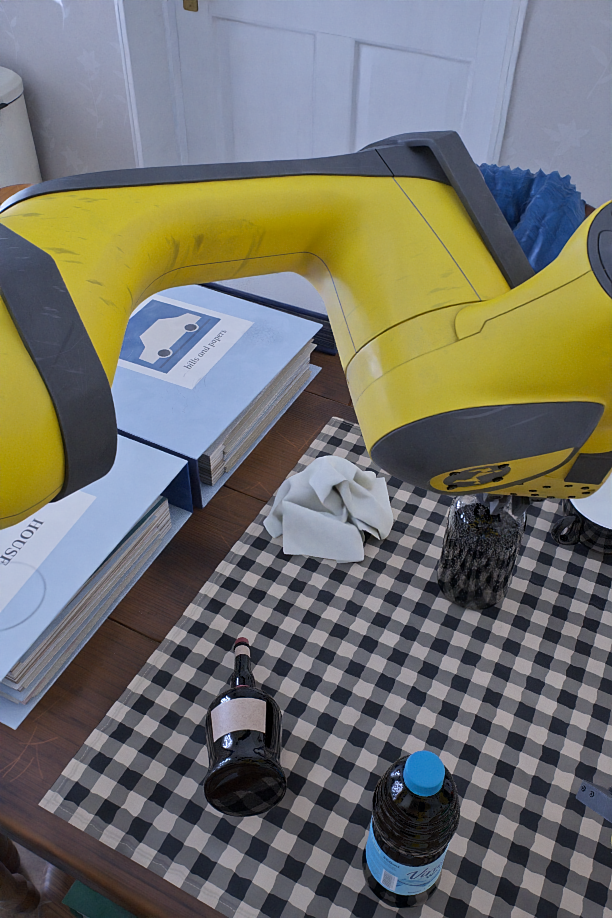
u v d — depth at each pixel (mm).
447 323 373
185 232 360
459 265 384
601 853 629
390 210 394
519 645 763
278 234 391
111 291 318
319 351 1087
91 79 2078
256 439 960
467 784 667
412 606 793
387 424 380
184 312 1026
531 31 1544
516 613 788
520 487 584
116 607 790
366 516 837
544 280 356
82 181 341
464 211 400
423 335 374
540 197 1229
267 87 2076
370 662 748
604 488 875
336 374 1055
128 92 2043
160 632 770
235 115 2169
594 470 470
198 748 686
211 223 366
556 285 352
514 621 782
